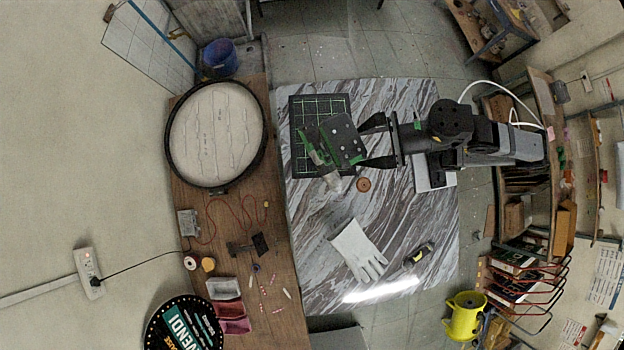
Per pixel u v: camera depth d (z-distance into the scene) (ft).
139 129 2.689
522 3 2.196
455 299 4.413
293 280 3.315
